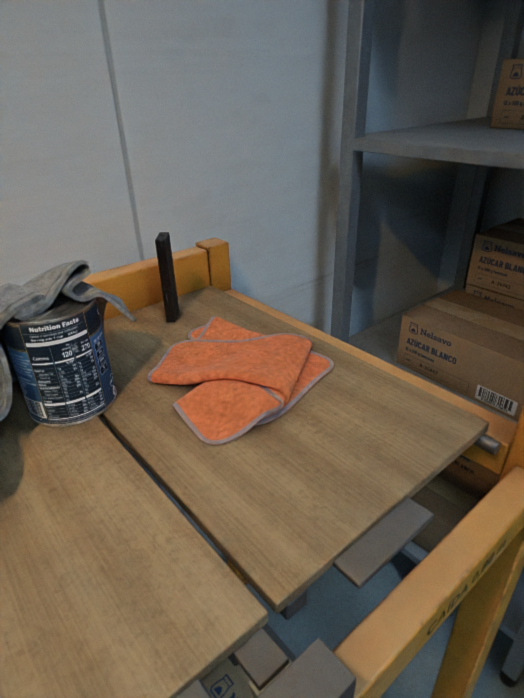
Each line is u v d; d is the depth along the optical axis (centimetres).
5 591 31.0
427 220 124.1
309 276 102.1
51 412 44.9
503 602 53.0
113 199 68.2
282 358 51.0
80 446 43.2
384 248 116.3
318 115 87.0
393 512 36.5
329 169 94.0
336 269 93.2
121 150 66.3
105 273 66.0
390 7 88.5
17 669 26.9
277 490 38.0
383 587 115.6
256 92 76.8
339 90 88.0
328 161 93.0
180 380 50.4
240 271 88.9
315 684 26.0
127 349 58.5
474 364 82.1
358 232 107.4
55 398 44.1
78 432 44.9
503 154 62.6
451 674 63.2
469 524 38.8
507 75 82.8
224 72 71.9
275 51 76.2
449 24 101.0
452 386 87.3
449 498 104.8
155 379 51.2
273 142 82.7
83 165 63.8
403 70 97.1
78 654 27.5
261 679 27.2
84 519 36.0
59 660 27.3
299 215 93.4
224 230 82.9
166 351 57.3
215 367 50.7
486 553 36.7
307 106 84.6
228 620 29.0
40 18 54.7
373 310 123.5
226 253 76.0
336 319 98.1
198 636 28.2
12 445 43.5
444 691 65.8
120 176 67.6
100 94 61.9
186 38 66.3
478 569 36.9
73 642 28.1
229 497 37.5
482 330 84.4
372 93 93.8
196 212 77.9
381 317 127.3
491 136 76.8
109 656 27.4
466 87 113.4
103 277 64.7
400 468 39.7
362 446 42.2
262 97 77.9
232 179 80.1
